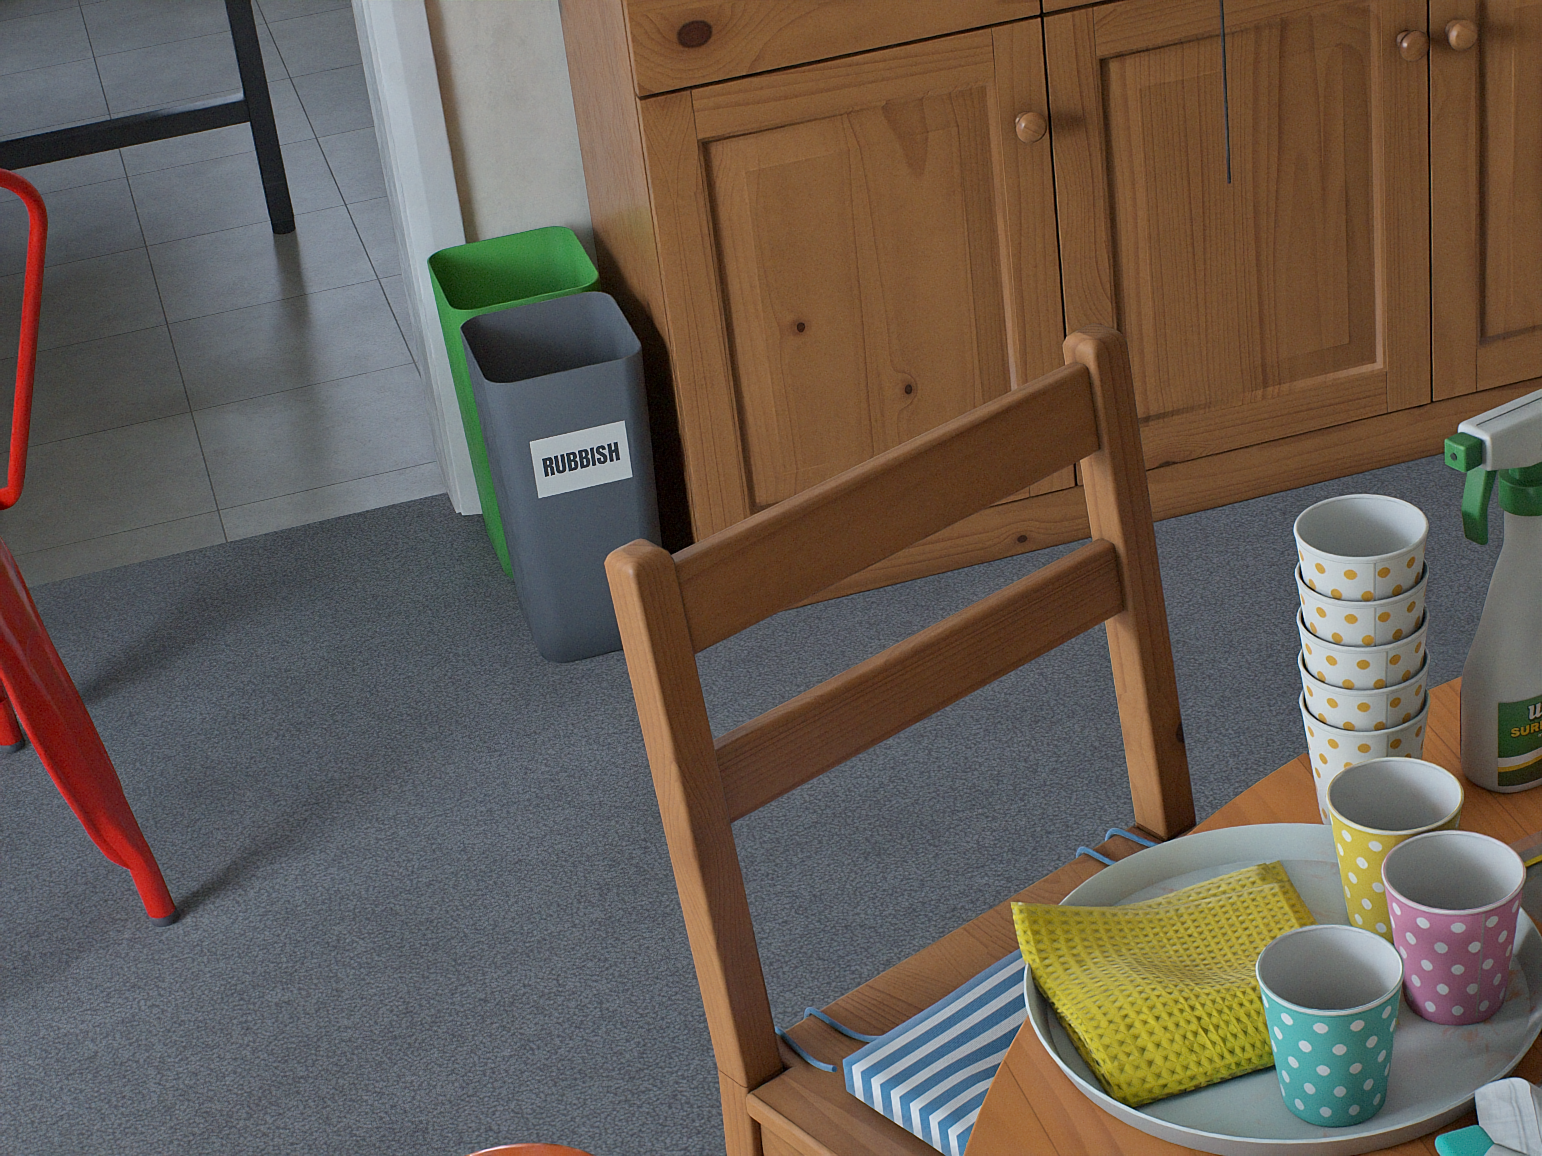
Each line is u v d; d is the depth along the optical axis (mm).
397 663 3559
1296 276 3535
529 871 3169
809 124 3297
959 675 2160
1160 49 3368
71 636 3699
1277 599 3465
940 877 3080
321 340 4350
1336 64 3426
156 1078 2942
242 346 4363
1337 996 1570
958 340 3455
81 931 3166
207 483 4007
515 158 3672
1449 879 1623
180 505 3962
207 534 3885
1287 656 3361
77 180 4989
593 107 3507
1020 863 3086
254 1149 2834
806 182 3319
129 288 4586
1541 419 1684
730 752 2051
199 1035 2992
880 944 2996
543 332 3513
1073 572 2205
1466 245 3575
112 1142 2866
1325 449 3660
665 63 3215
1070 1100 1591
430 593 3691
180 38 5535
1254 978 1610
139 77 5380
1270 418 3610
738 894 2073
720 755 2046
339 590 3723
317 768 3384
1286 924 1679
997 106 3339
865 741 2121
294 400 4192
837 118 3303
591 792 3282
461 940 3079
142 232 4768
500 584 3691
